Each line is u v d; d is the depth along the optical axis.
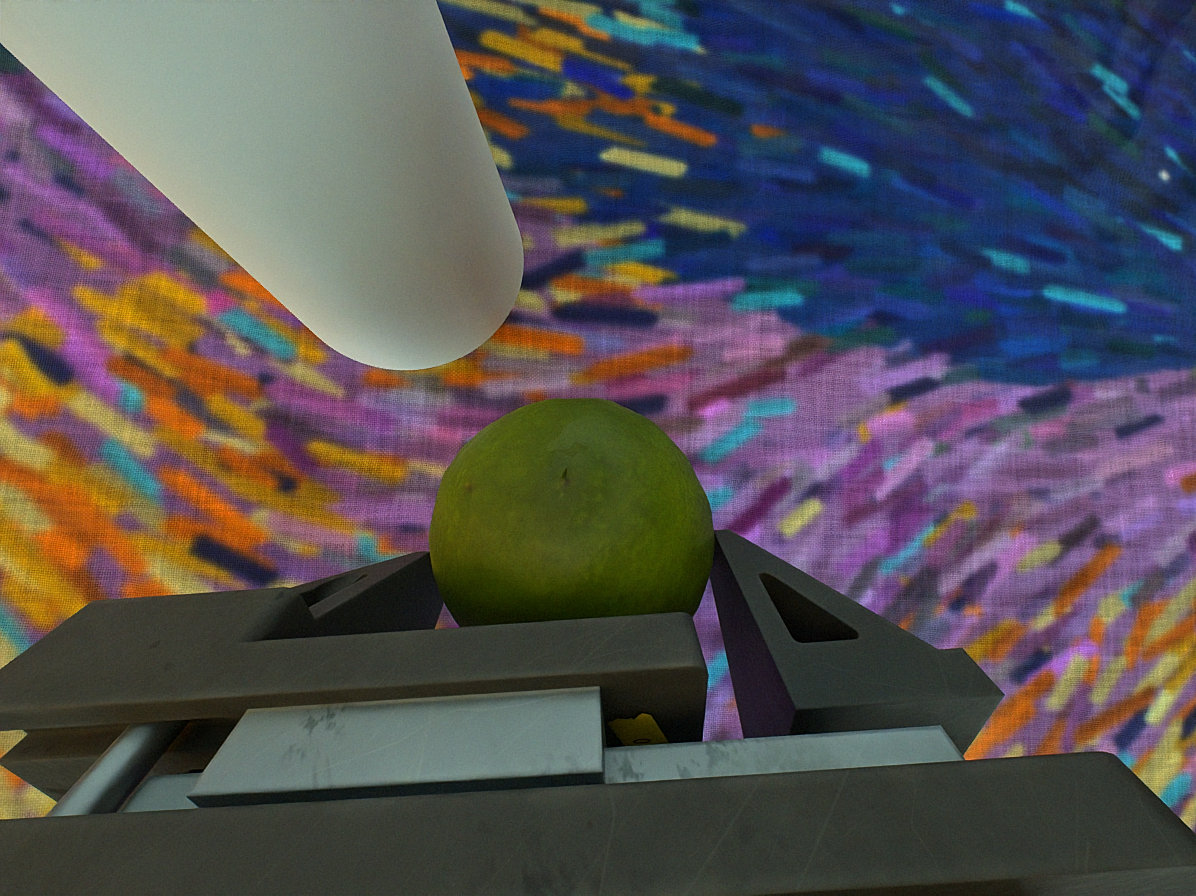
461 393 0.144
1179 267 0.183
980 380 0.167
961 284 0.170
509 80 0.156
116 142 0.063
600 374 0.150
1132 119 0.187
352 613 0.070
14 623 0.124
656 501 0.078
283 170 0.066
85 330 0.133
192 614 0.055
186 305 0.137
